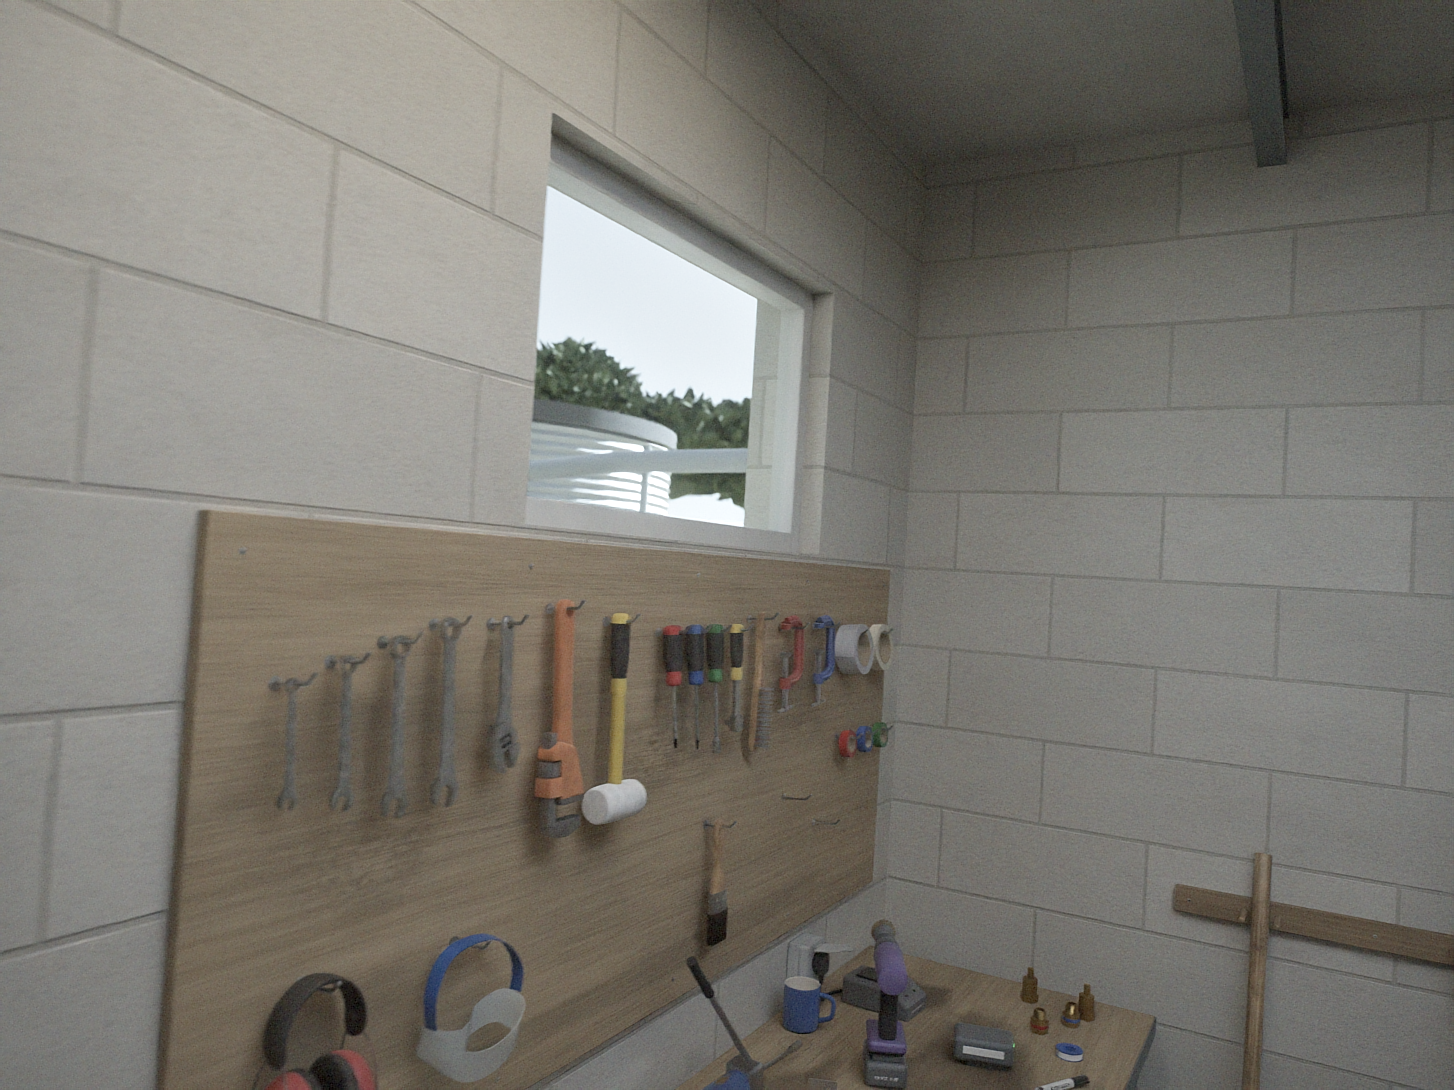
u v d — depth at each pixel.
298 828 1.158
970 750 2.729
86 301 0.960
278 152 1.127
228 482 1.091
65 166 0.940
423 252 1.310
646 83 1.711
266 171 1.115
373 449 1.254
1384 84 2.277
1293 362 2.405
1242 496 2.443
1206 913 2.413
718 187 1.921
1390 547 2.292
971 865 2.712
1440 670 2.234
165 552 1.035
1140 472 2.558
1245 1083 2.257
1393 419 2.302
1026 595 2.679
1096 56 2.233
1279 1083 2.341
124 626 1.002
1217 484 2.471
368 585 1.229
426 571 1.307
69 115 0.941
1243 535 2.437
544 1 1.488
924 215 2.872
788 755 2.221
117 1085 1.014
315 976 1.151
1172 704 2.494
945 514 2.798
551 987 1.556
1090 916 2.560
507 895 1.463
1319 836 2.329
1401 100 2.327
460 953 1.387
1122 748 2.544
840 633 2.397
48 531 0.939
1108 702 2.566
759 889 2.129
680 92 1.799
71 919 0.970
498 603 1.424
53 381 0.938
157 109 1.010
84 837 0.978
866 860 2.631
